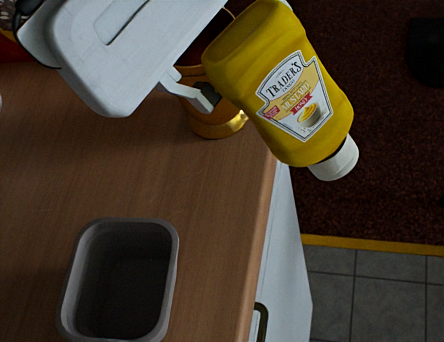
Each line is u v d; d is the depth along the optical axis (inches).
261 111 15.70
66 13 13.01
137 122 24.14
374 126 63.82
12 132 25.12
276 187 27.75
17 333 20.08
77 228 21.91
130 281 20.22
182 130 23.49
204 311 19.28
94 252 19.60
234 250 20.26
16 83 26.70
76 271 18.72
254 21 15.09
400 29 70.55
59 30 12.99
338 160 17.47
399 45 69.25
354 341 52.08
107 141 23.89
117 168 23.07
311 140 16.73
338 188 60.56
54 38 12.99
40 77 26.62
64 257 21.34
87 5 13.19
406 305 52.94
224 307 19.23
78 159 23.67
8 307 20.67
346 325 52.96
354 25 72.25
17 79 26.83
